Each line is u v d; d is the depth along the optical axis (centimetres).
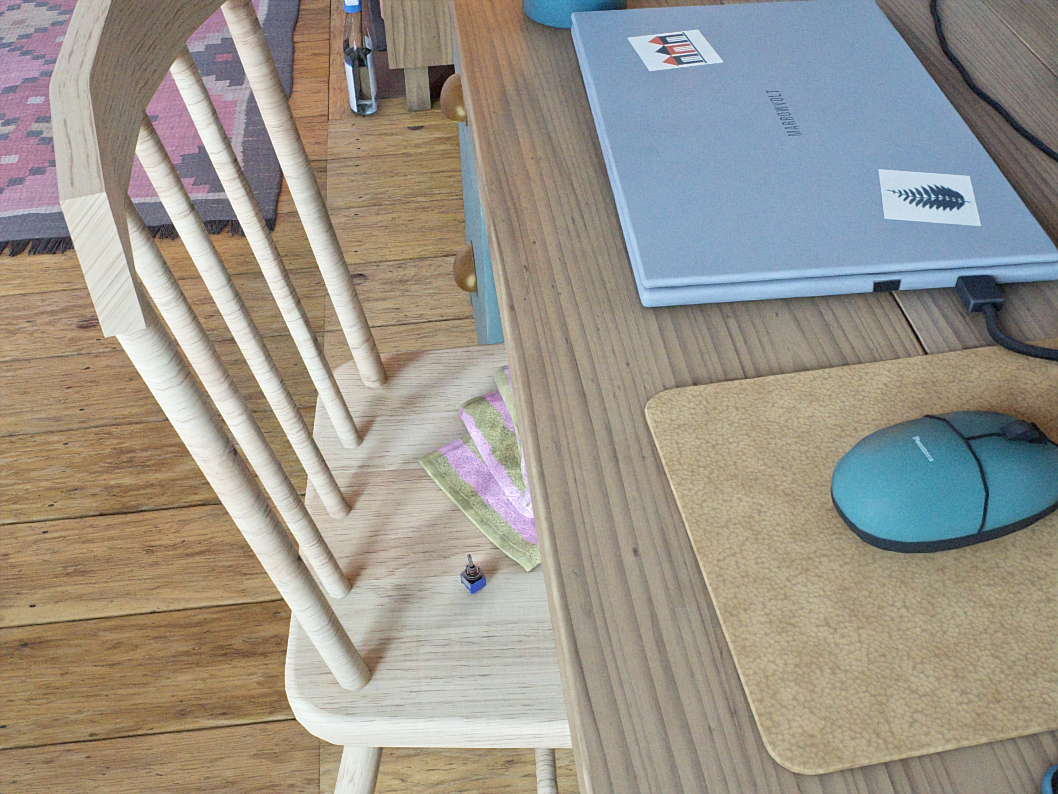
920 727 40.8
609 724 41.5
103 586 140.5
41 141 219.4
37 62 244.5
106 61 57.6
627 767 40.3
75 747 124.2
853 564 46.3
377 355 97.7
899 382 54.3
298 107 228.1
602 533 48.2
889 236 60.1
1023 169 68.5
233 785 120.6
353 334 95.3
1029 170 68.4
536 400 54.3
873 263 58.4
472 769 121.6
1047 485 46.4
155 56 67.0
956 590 45.2
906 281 59.0
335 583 81.2
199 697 128.6
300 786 120.4
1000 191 63.1
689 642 44.1
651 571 46.7
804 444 51.4
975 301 57.4
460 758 122.6
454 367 100.5
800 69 74.0
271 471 72.9
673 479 50.0
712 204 62.6
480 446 91.3
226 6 78.3
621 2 83.7
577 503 49.5
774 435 51.8
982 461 45.7
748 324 58.1
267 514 63.8
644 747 40.8
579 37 78.0
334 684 76.9
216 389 67.6
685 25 79.0
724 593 45.4
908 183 63.8
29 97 232.8
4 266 190.5
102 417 162.8
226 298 73.5
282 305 84.1
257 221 79.7
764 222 61.2
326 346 173.4
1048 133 71.6
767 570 46.2
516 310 59.3
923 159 65.7
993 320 56.7
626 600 45.6
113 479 153.9
